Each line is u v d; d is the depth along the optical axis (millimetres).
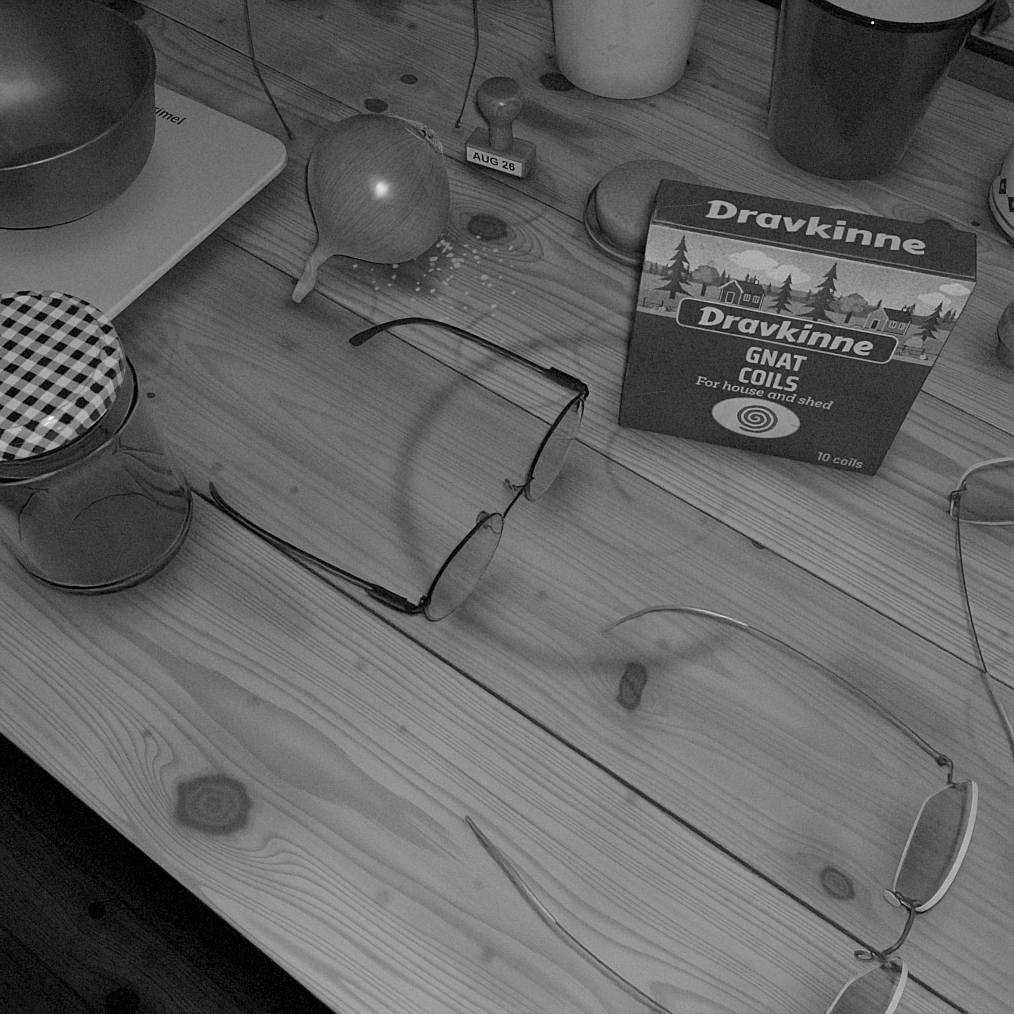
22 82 555
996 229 580
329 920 371
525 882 380
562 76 646
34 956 1103
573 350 522
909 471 487
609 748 409
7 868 1149
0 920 1119
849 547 463
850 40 521
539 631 436
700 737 412
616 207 549
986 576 457
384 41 660
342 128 499
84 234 529
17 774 1206
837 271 389
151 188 550
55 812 1183
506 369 514
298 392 503
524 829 391
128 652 426
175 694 416
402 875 380
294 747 406
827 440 470
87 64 553
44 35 544
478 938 369
